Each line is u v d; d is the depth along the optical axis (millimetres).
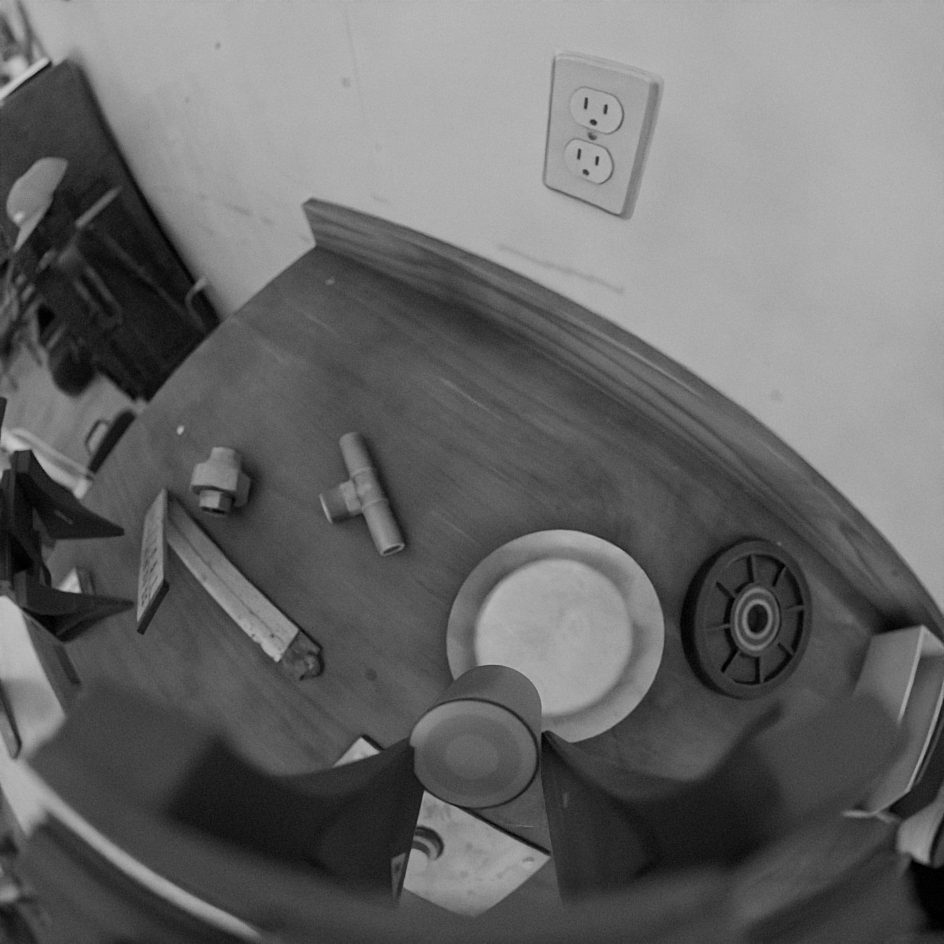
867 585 263
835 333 177
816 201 127
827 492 251
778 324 209
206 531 326
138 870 146
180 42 198
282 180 417
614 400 364
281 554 318
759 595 274
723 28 75
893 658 207
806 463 262
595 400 365
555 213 263
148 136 474
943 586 187
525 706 105
